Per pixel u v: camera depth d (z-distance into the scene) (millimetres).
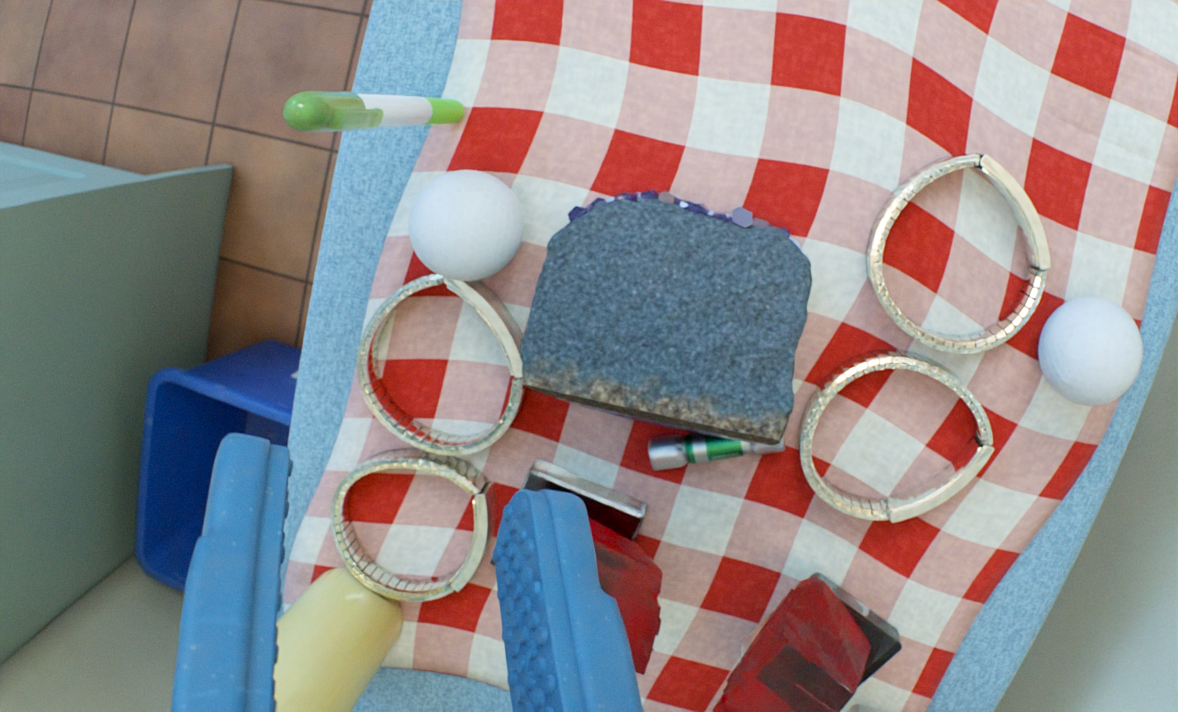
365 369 372
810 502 375
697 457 364
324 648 351
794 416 366
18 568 957
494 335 376
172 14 1225
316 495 408
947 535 370
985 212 334
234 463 127
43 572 1020
